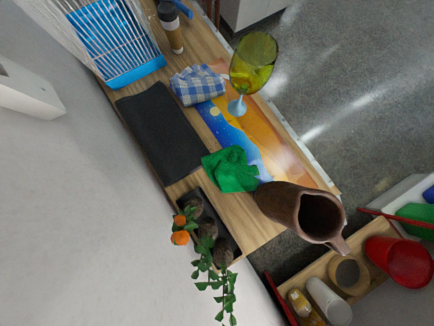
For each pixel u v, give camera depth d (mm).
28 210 113
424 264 882
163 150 366
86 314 108
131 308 139
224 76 400
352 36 1481
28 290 90
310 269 987
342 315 783
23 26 255
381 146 1325
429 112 1379
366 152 1314
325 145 1317
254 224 352
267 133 383
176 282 219
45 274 101
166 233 275
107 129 310
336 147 1316
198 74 380
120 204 209
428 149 1328
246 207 357
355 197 1257
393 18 1520
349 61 1440
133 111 381
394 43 1478
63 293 103
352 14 1518
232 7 1217
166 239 263
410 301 864
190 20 428
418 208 1025
